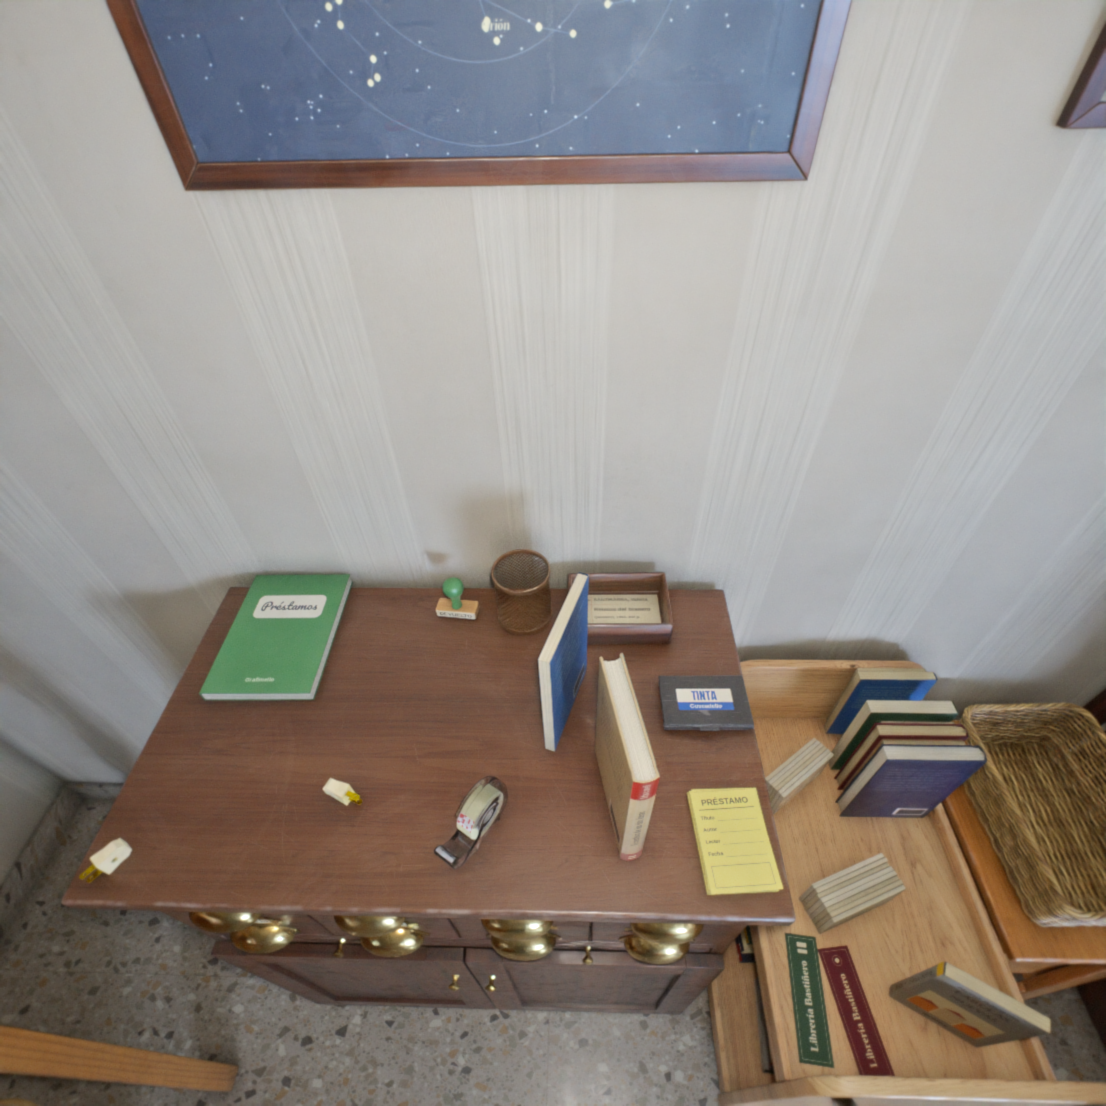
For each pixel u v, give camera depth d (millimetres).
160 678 1178
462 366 674
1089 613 961
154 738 760
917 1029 806
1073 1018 1246
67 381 700
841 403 696
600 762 699
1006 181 530
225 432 747
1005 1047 791
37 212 568
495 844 662
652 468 771
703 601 898
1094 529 829
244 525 865
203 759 739
